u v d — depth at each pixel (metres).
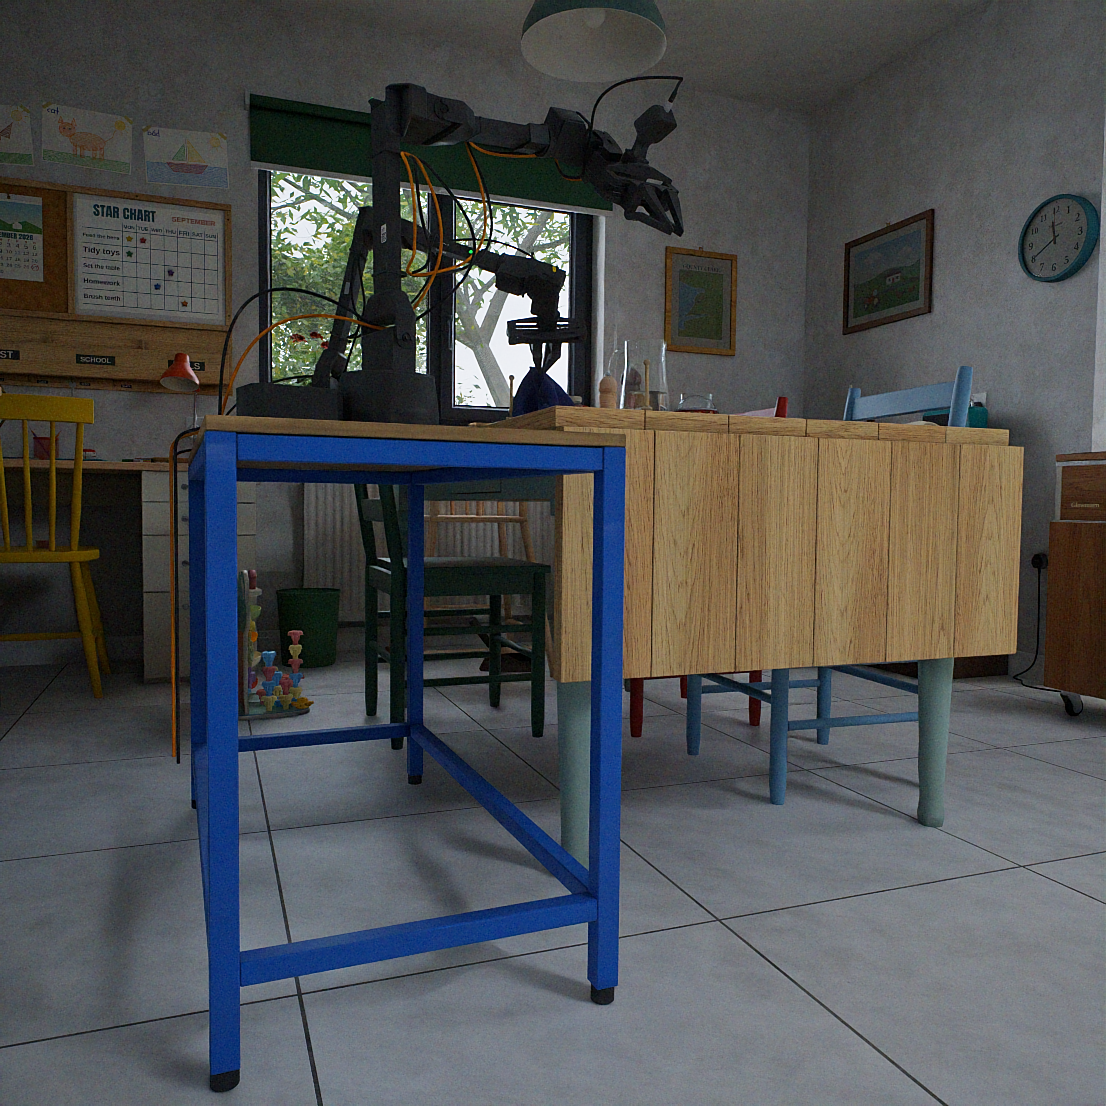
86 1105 0.911
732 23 3.636
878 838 1.675
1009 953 1.245
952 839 1.674
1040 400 3.241
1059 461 2.681
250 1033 1.038
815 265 4.431
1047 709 2.784
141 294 3.422
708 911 1.365
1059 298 3.166
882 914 1.361
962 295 3.571
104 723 2.482
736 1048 1.019
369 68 3.695
